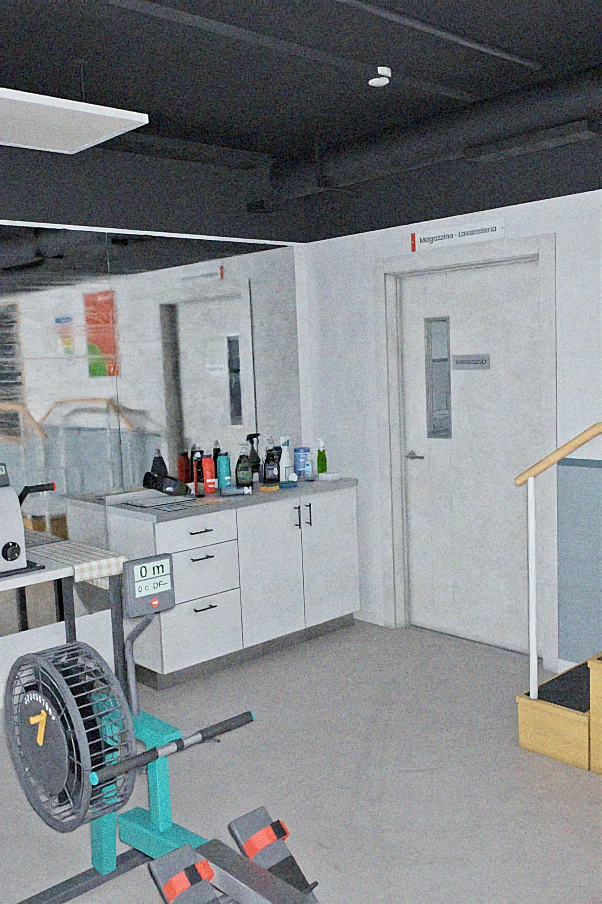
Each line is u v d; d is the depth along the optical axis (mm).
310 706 4045
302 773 3399
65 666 2497
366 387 5091
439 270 4707
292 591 4804
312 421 5465
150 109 4027
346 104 4078
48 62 3348
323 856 2831
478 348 4611
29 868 2832
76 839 2994
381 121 4403
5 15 2885
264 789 3286
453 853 2817
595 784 3220
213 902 2123
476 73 3699
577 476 4139
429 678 4330
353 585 5136
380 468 5062
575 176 3982
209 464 4745
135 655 4435
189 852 2193
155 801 2411
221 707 4077
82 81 3359
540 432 4388
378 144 4194
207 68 3493
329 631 5106
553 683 3620
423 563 5058
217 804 3190
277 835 2252
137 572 2298
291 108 4106
